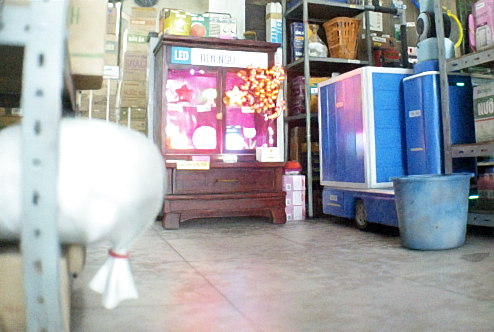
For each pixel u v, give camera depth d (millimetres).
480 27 1735
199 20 2558
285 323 840
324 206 2316
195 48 2404
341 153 2182
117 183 587
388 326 797
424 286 1051
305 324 832
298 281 1164
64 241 590
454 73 1916
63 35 535
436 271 1188
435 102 1859
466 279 1076
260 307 944
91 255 1422
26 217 469
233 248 1641
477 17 1753
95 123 636
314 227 2147
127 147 629
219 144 2343
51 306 460
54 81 509
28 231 467
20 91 1145
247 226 2216
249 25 2881
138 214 631
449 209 1476
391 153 2006
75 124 617
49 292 462
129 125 4291
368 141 1986
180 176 2167
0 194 532
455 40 3432
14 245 576
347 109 2154
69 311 552
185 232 2009
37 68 504
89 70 978
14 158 546
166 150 2236
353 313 887
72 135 597
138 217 637
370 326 804
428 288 1031
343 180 2148
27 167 480
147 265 1328
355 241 1734
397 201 1583
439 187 1480
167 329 791
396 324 804
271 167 2357
